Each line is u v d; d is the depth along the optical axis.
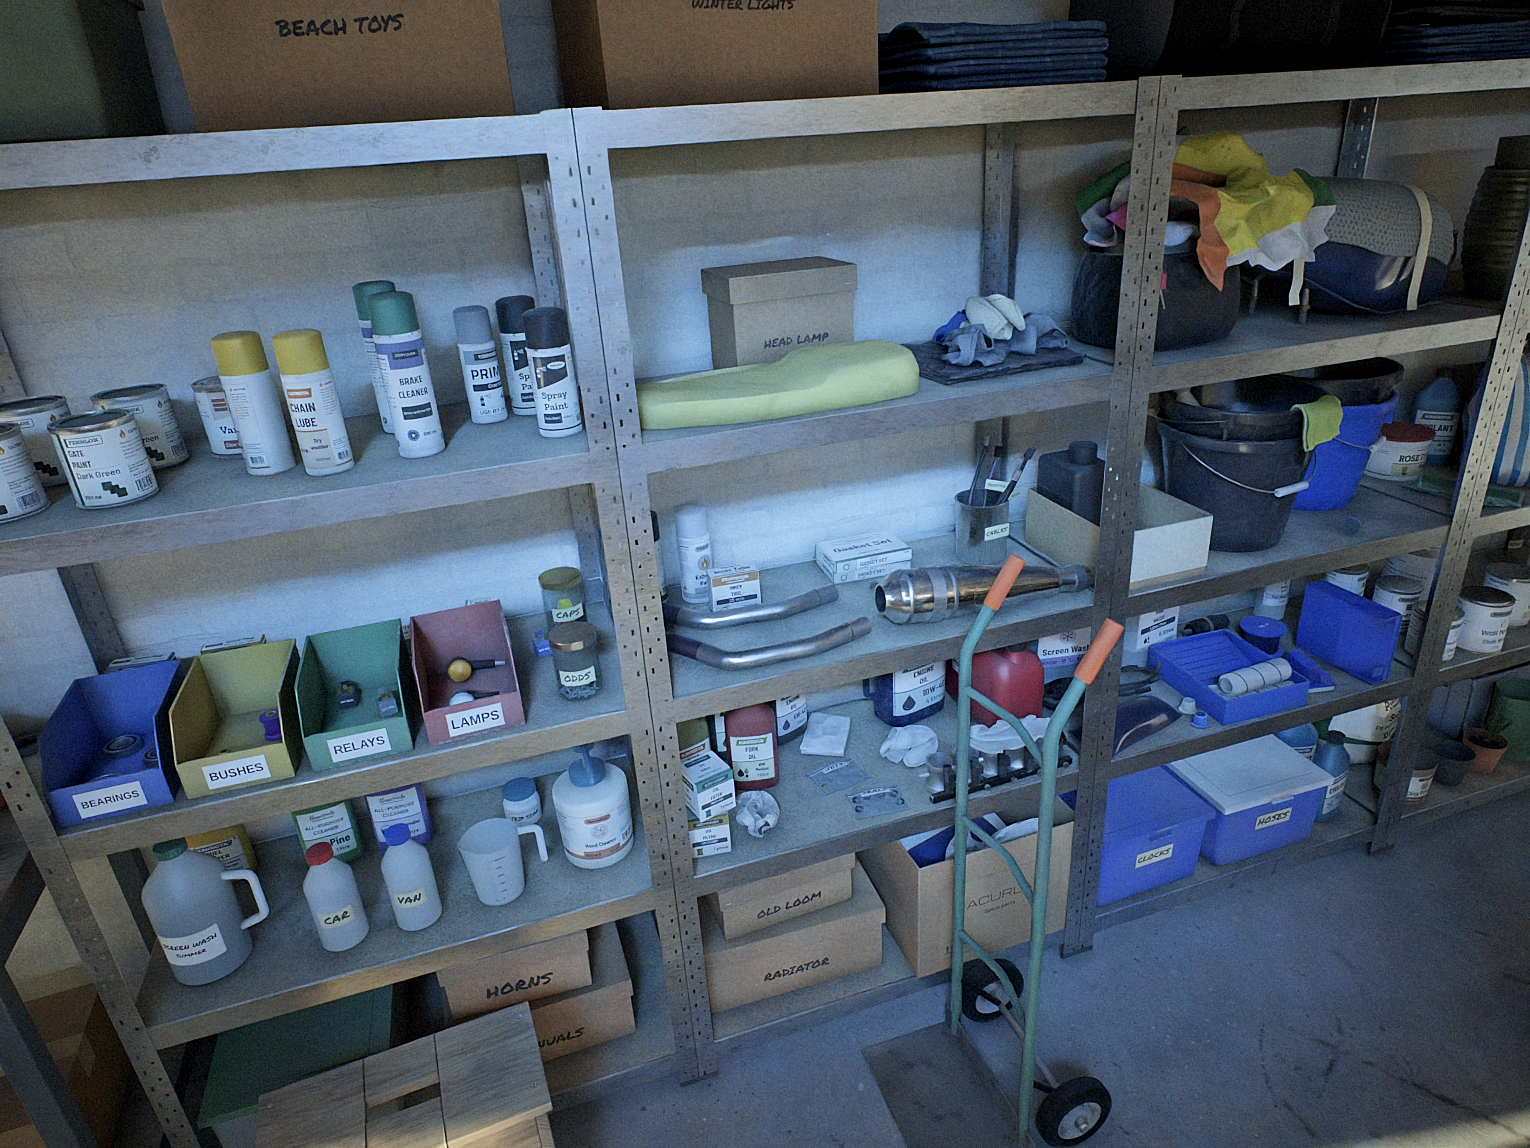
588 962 1.897
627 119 1.262
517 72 1.600
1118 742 2.035
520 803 1.920
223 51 1.150
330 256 1.613
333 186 1.577
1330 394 1.927
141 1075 1.559
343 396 1.701
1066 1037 2.020
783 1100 1.927
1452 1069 1.902
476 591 1.913
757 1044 1.996
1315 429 1.843
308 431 1.355
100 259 1.514
